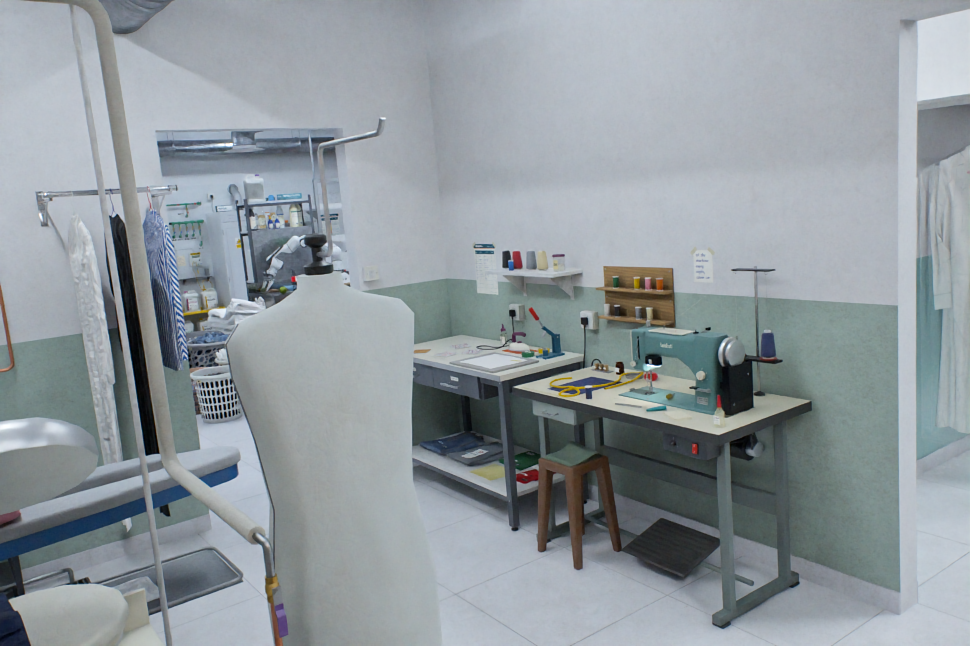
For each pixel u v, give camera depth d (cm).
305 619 176.4
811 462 316.0
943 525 365.1
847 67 280.6
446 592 339.1
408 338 189.4
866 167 280.5
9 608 148.0
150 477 232.1
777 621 297.7
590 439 419.9
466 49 454.1
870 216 282.0
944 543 348.2
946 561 332.7
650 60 349.4
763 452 333.5
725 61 319.3
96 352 361.5
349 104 459.1
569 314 417.9
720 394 304.8
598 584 335.3
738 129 319.2
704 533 342.8
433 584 193.1
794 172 302.6
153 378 203.2
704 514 364.7
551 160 410.8
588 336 408.7
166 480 231.5
